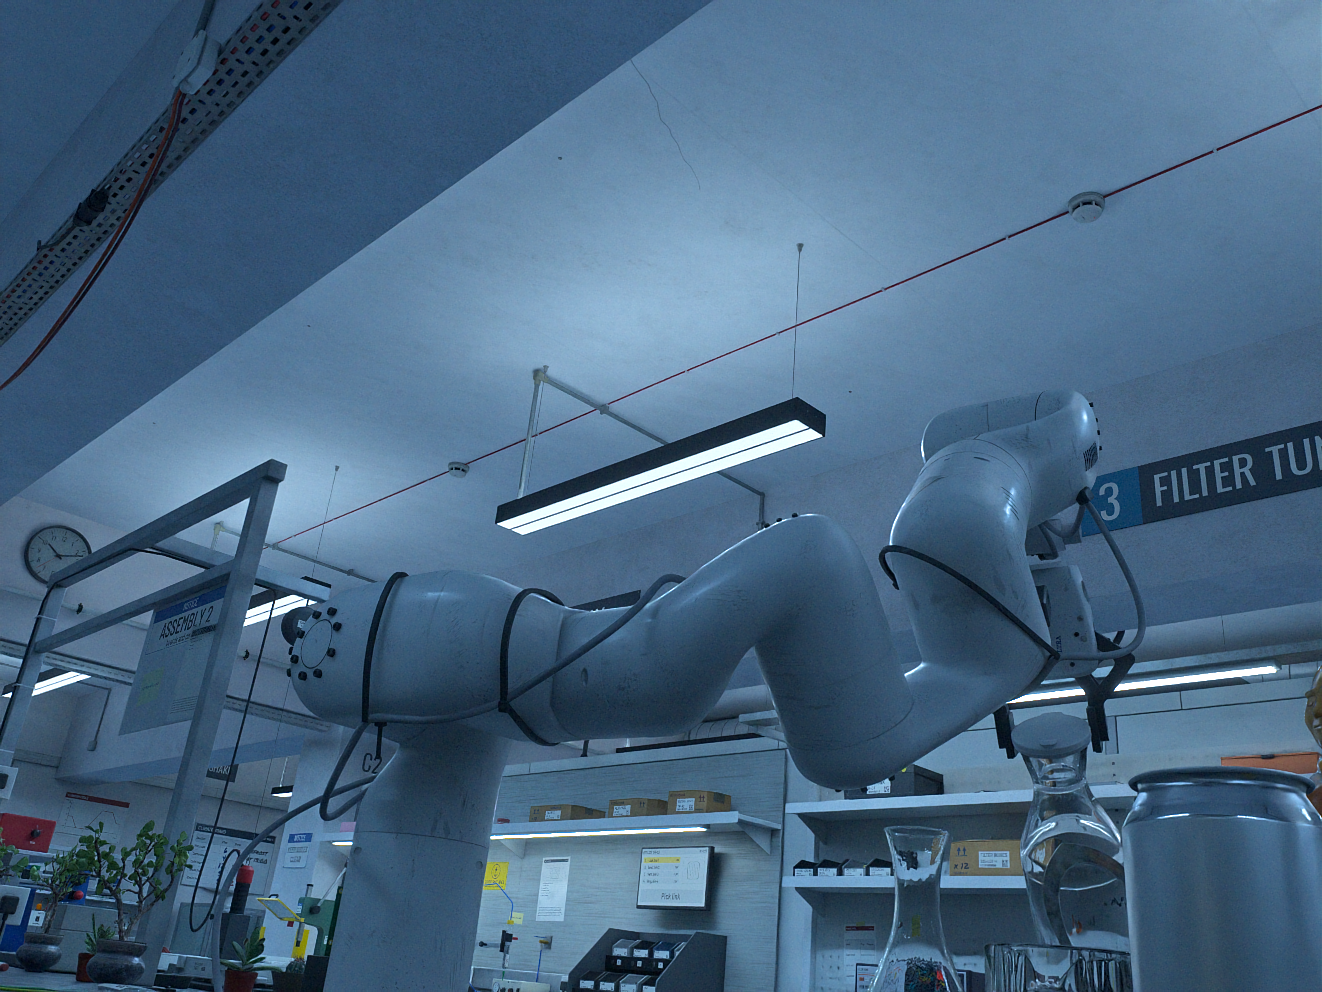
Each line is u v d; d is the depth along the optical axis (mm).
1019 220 3369
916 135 3087
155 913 2059
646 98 3053
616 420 4783
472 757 795
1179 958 360
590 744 8769
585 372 4436
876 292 3759
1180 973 358
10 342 2957
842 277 3710
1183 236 3367
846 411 4529
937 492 731
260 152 2167
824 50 2844
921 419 4532
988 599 706
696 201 3427
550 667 670
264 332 4383
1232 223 3294
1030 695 3602
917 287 3723
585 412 4743
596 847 5419
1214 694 3658
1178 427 3920
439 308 4109
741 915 4666
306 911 5982
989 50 2796
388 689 707
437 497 5734
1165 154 3065
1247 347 3843
